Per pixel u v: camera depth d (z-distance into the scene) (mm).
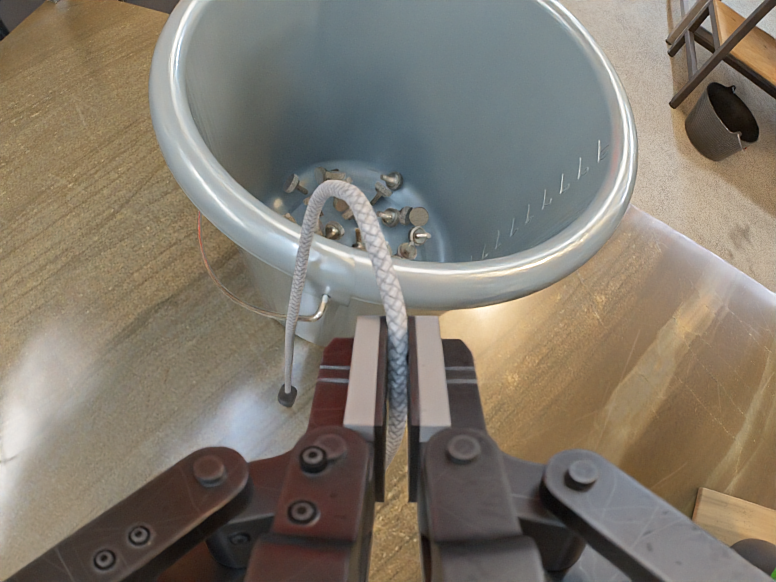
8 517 344
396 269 209
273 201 505
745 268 1756
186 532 62
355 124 482
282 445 428
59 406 391
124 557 56
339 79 423
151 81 221
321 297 222
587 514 64
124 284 446
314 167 522
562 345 519
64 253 441
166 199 485
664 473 491
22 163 461
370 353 101
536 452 472
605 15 2162
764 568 406
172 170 212
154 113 216
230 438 420
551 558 73
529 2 316
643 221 609
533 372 502
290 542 57
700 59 2264
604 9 2184
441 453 76
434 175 506
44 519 352
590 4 2168
